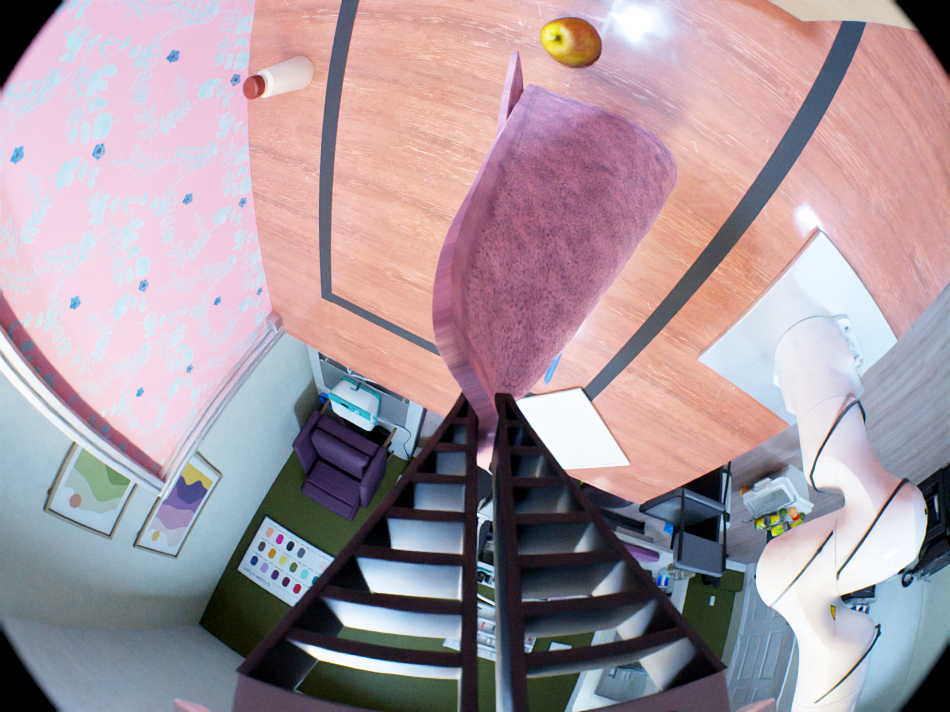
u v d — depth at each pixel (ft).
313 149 1.635
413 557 0.172
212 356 2.395
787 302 1.252
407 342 2.624
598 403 2.357
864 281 0.954
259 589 7.448
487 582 8.951
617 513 10.147
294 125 1.536
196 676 3.403
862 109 0.468
